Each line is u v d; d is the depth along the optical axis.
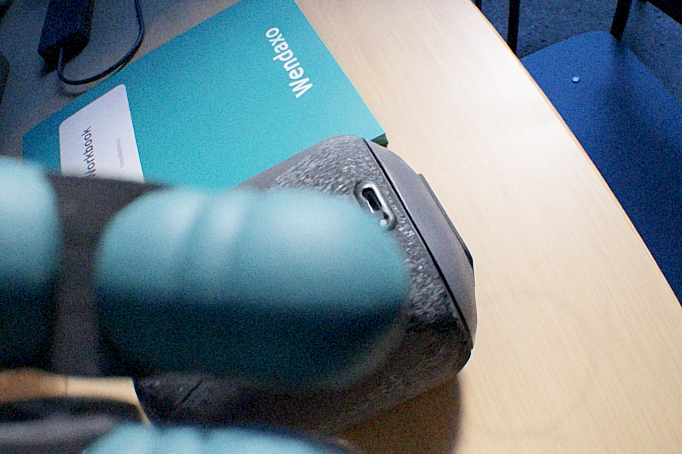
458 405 0.222
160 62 0.388
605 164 0.567
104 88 0.394
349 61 0.342
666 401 0.196
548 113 0.281
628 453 0.191
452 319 0.160
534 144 0.275
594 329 0.220
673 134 0.556
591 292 0.229
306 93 0.326
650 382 0.202
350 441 0.227
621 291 0.225
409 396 0.194
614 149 0.572
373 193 0.172
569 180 0.259
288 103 0.326
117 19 0.462
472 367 0.229
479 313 0.240
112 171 0.343
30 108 0.434
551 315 0.229
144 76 0.385
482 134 0.287
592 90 0.613
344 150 0.180
